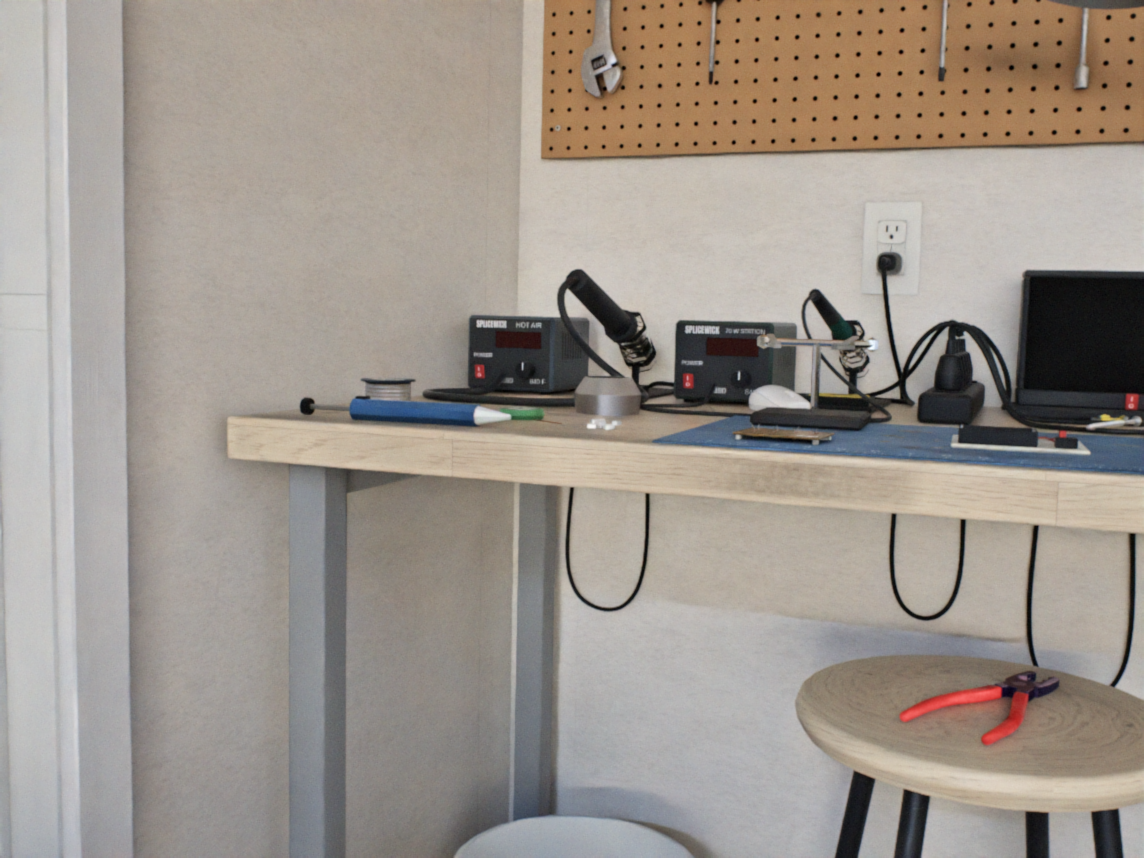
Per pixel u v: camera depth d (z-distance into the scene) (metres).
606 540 1.610
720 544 1.549
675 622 1.581
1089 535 1.378
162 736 1.000
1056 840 1.419
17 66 0.848
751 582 1.537
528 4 1.587
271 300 1.108
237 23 1.038
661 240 1.546
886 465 0.819
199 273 1.010
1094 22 1.312
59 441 0.868
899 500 0.818
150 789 0.989
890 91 1.401
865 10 1.405
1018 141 1.352
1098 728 0.973
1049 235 1.368
